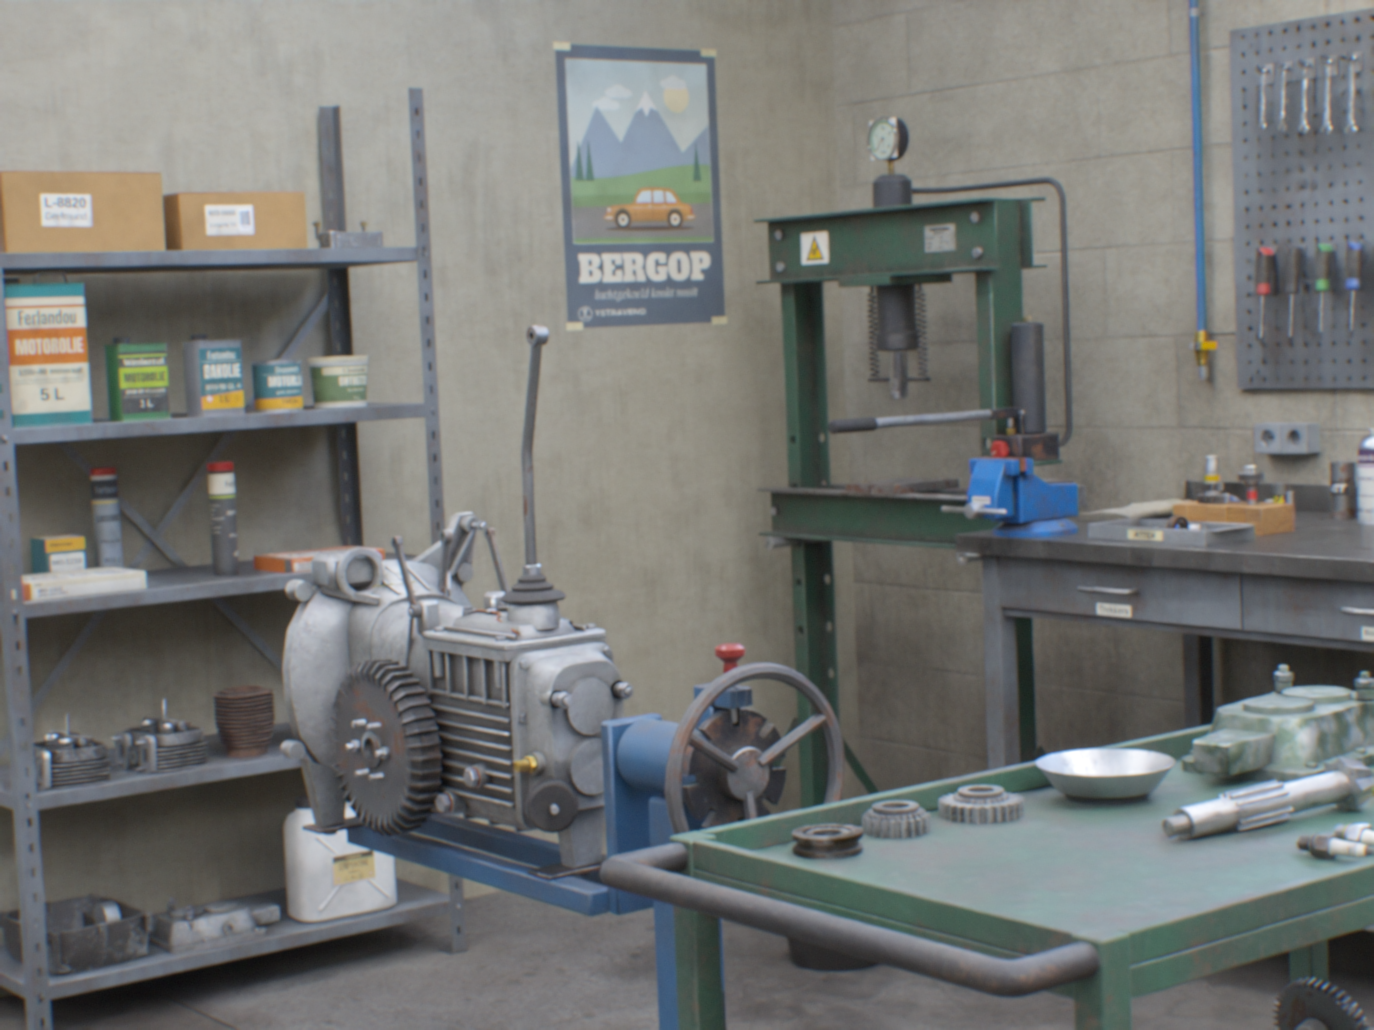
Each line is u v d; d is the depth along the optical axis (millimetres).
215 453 5251
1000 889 1891
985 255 5268
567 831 2884
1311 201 5110
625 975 4972
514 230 5732
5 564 4550
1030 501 4845
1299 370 5172
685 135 6037
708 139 6083
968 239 5306
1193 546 4516
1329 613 4275
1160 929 1671
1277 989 4670
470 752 2959
